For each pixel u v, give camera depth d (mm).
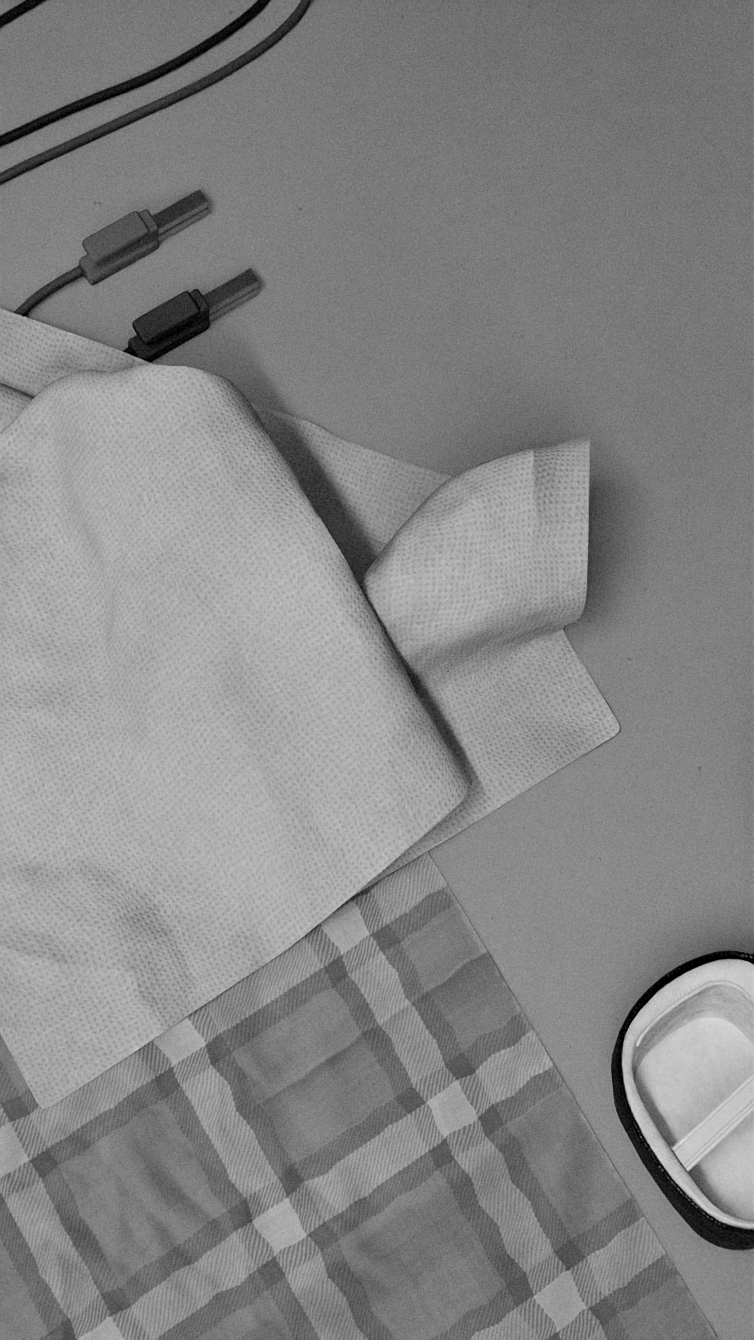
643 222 1041
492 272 1029
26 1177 886
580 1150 898
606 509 992
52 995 909
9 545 956
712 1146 878
